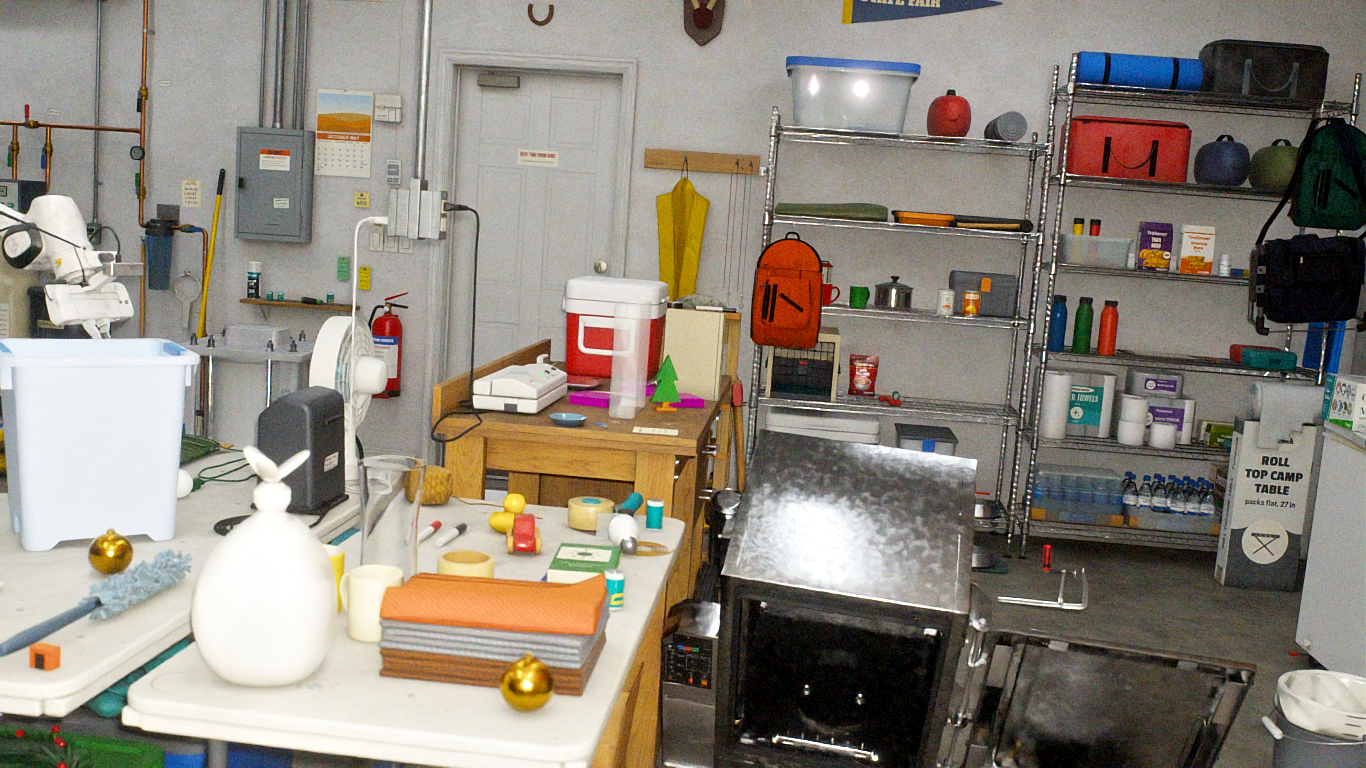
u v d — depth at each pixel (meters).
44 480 2.115
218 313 6.231
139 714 1.573
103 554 1.998
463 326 6.236
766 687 3.185
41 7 6.123
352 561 2.216
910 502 2.824
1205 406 5.828
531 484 3.536
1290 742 2.950
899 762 3.010
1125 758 2.780
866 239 5.882
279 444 2.481
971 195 5.811
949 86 5.759
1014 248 5.822
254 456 1.652
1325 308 5.081
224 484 2.713
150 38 6.090
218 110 6.102
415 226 2.700
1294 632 4.690
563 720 1.594
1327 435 4.233
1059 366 5.870
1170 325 5.797
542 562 2.298
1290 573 5.257
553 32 5.900
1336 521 4.114
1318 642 4.170
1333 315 5.087
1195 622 4.738
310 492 2.491
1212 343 5.789
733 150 5.889
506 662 1.675
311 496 2.492
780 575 2.644
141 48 6.100
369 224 6.101
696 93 5.873
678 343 3.379
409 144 6.033
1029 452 5.933
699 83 5.866
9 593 1.905
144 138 6.070
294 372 4.144
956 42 5.731
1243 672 2.516
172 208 6.183
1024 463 5.942
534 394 2.916
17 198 5.905
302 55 6.028
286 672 1.608
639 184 5.951
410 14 5.954
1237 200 5.698
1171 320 5.794
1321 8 5.558
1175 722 2.676
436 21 5.946
